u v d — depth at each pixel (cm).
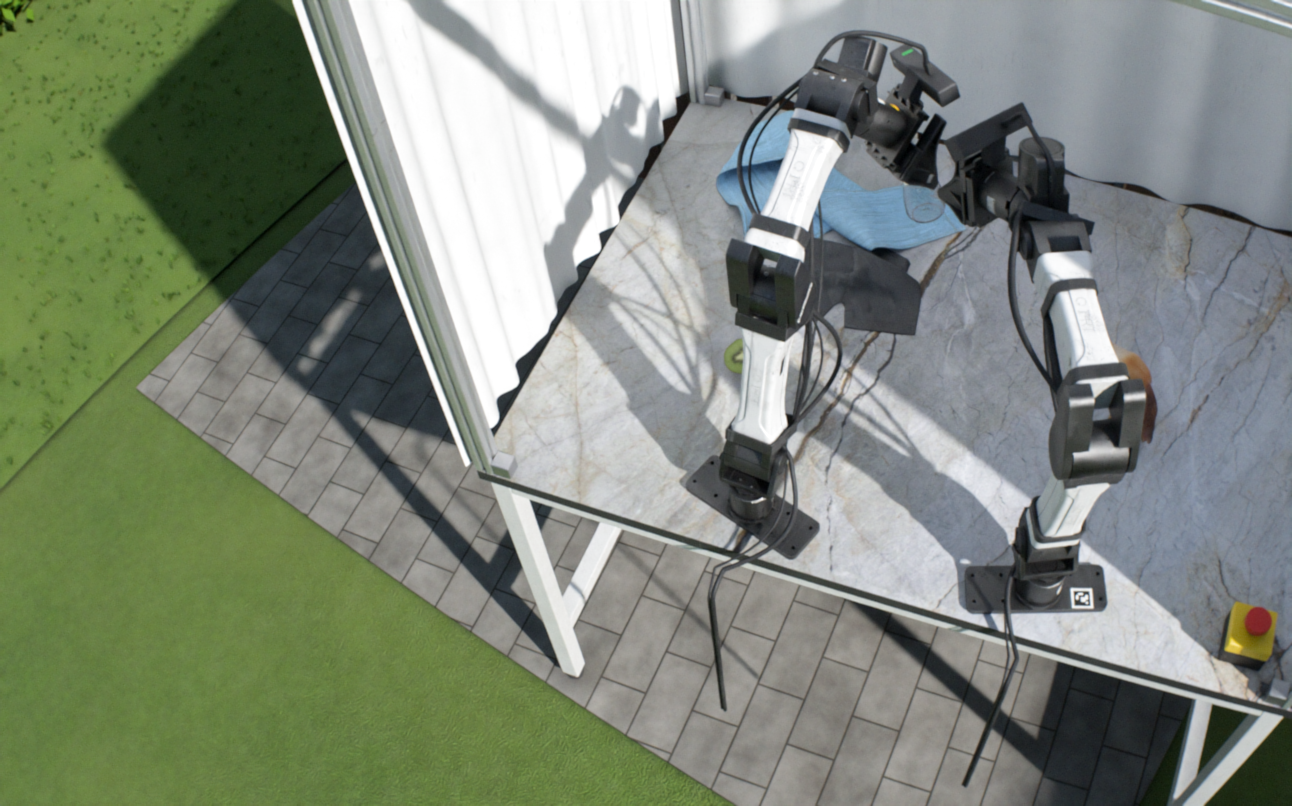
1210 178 196.2
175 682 254.0
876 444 179.1
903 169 156.3
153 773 241.0
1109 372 125.2
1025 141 140.6
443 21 146.2
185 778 239.8
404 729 242.9
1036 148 138.8
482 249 174.5
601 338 197.0
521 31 163.9
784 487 166.4
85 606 268.1
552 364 194.9
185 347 312.7
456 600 259.0
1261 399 175.3
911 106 154.7
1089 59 188.5
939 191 159.5
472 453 180.4
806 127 142.9
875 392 184.7
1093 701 228.0
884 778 224.8
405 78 142.5
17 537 282.3
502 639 252.2
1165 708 224.5
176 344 315.0
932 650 239.7
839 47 210.3
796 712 235.4
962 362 186.3
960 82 205.2
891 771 225.5
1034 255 136.9
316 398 296.9
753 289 147.7
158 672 255.9
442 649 253.2
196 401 300.9
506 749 238.2
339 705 247.5
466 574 262.6
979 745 171.4
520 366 295.6
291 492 280.6
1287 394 175.2
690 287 201.5
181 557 273.9
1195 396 177.3
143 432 298.0
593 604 255.0
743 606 250.8
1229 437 172.0
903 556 167.4
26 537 282.0
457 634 255.0
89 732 247.9
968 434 178.2
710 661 244.2
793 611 248.8
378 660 253.1
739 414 160.7
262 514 278.8
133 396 305.8
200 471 288.4
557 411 189.2
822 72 144.8
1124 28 180.0
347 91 126.3
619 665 245.9
